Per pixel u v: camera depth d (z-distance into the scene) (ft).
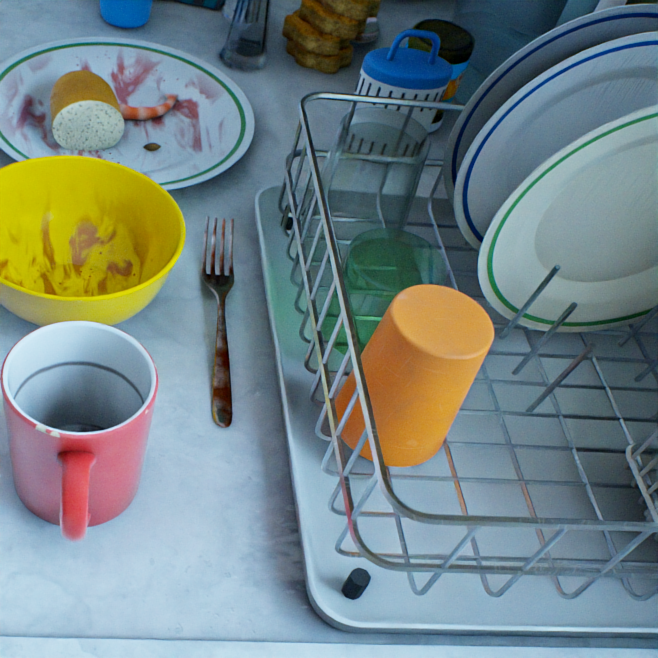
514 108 1.669
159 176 2.166
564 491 1.728
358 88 2.273
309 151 1.763
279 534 1.603
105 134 2.230
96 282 1.944
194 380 1.819
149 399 1.362
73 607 1.463
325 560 1.563
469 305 1.481
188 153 2.299
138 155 2.268
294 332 1.925
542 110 1.703
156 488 1.636
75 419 1.663
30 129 2.267
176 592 1.503
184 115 2.411
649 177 1.595
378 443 1.293
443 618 1.516
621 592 1.592
